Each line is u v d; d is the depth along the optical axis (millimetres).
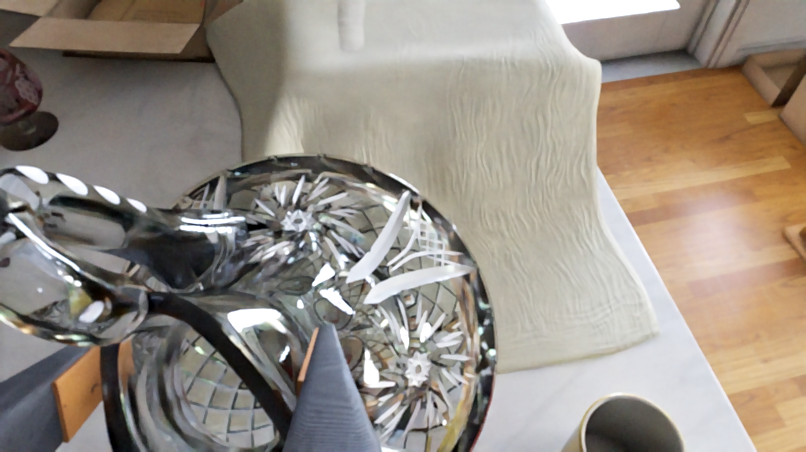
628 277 652
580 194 705
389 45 664
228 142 781
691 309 1646
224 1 900
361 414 101
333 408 102
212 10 862
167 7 938
